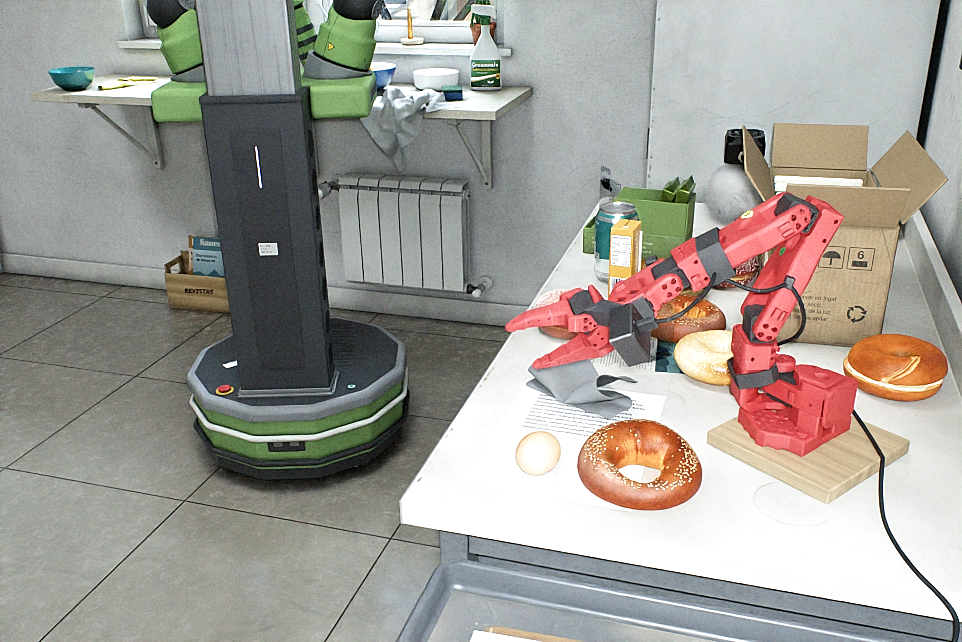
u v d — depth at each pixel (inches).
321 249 92.55
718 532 32.46
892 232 43.35
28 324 140.68
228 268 89.98
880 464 34.39
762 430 36.26
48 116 146.84
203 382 98.98
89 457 104.75
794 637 28.99
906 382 40.21
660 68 67.93
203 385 98.38
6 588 84.09
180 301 144.77
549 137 123.42
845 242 44.08
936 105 61.90
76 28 138.82
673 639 29.84
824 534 32.23
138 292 152.22
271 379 95.10
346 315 141.51
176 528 92.00
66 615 80.67
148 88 126.12
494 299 135.71
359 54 90.80
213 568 86.14
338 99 87.25
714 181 65.11
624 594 30.40
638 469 36.24
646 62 115.78
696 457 35.09
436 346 130.48
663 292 34.80
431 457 37.39
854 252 44.17
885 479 35.30
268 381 95.18
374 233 131.77
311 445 95.48
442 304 138.08
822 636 28.66
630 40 115.31
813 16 63.49
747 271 53.26
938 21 64.64
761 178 47.36
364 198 130.05
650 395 41.86
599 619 30.77
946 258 53.45
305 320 92.48
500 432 39.08
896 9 61.81
